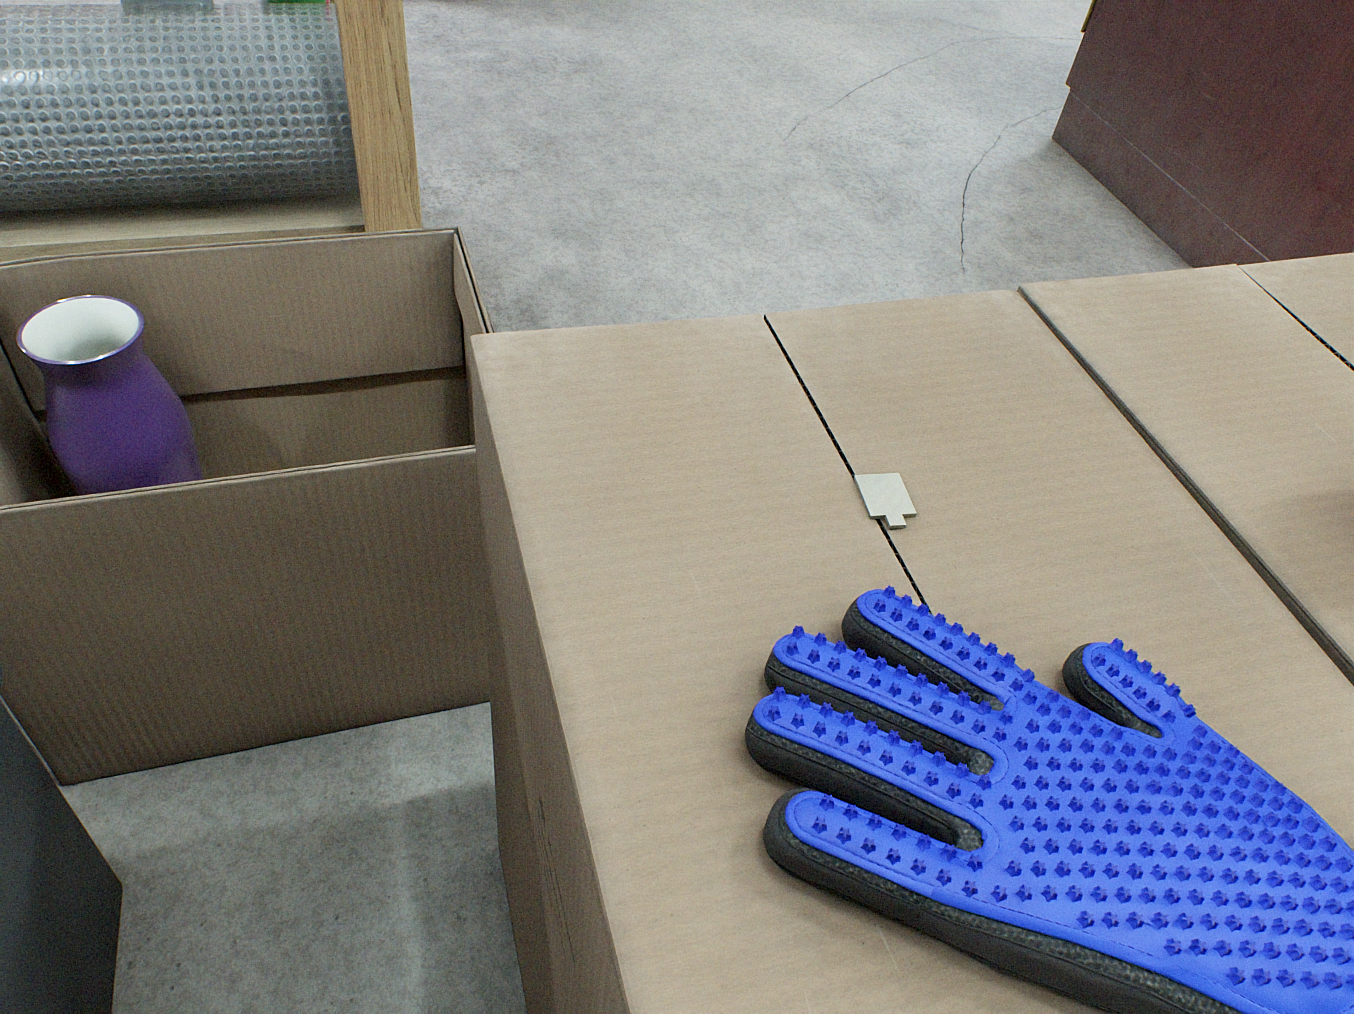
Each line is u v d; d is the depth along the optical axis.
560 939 0.448
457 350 1.008
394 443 1.078
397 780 0.892
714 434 0.447
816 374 0.483
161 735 0.846
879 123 1.889
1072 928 0.281
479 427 0.484
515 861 0.669
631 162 1.695
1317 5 1.367
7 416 0.859
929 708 0.328
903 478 0.439
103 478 0.841
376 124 0.928
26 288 0.837
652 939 0.292
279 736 0.896
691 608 0.378
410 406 1.049
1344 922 0.291
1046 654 0.380
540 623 0.366
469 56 1.915
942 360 0.499
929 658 0.348
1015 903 0.284
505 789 0.664
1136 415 0.485
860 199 1.685
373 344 0.975
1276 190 1.467
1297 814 0.318
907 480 0.438
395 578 0.794
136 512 0.673
